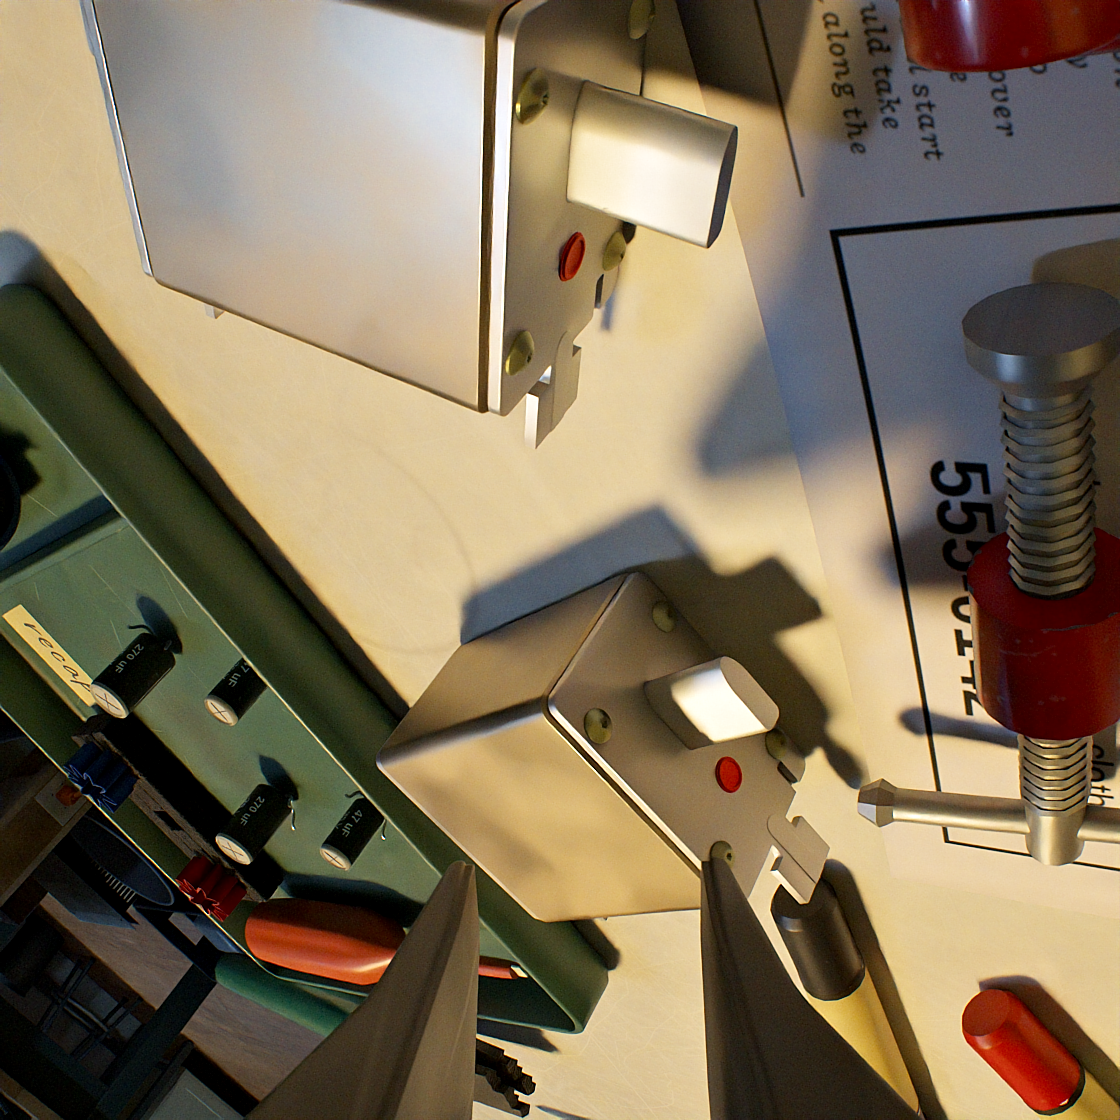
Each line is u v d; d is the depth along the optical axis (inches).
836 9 3.91
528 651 6.57
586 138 4.02
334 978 11.85
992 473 4.88
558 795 6.25
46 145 6.56
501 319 4.18
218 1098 193.61
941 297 4.46
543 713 5.80
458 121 3.62
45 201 6.92
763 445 5.44
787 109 4.26
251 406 7.28
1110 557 4.57
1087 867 6.23
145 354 7.49
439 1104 4.23
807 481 5.44
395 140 3.81
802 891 6.46
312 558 8.12
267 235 4.45
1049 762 5.10
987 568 4.76
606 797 6.02
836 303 4.72
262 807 10.65
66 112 6.28
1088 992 7.02
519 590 7.16
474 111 3.57
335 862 9.67
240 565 8.21
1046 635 4.38
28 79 6.25
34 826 68.72
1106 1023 7.15
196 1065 195.14
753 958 4.33
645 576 6.43
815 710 6.52
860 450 5.16
